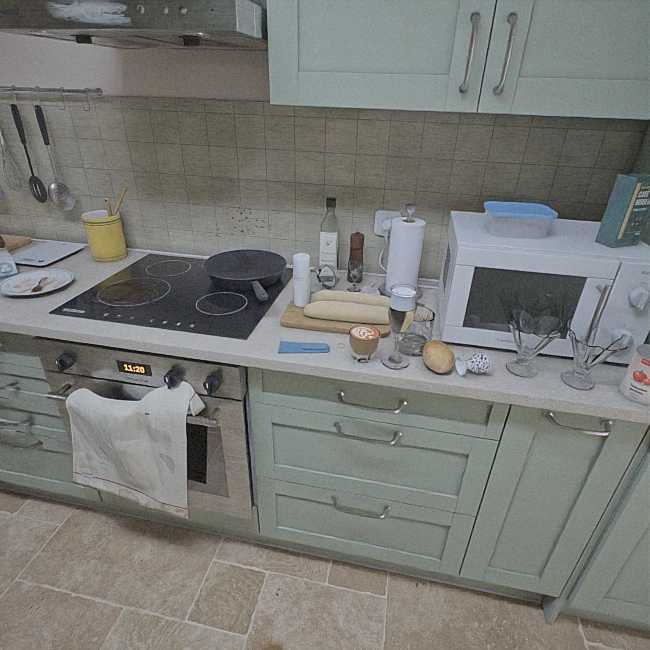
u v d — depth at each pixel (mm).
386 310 1154
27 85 1453
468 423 1051
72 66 1393
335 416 1123
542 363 1045
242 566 1500
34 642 1278
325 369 1007
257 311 1230
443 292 1187
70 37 1055
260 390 1132
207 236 1579
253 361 1038
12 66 1432
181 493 1234
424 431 1088
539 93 905
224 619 1348
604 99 888
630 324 980
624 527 1079
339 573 1487
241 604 1389
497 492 1137
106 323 1156
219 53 1289
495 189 1307
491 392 946
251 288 1345
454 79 923
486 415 1036
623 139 1182
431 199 1359
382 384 995
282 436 1208
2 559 1496
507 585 1311
